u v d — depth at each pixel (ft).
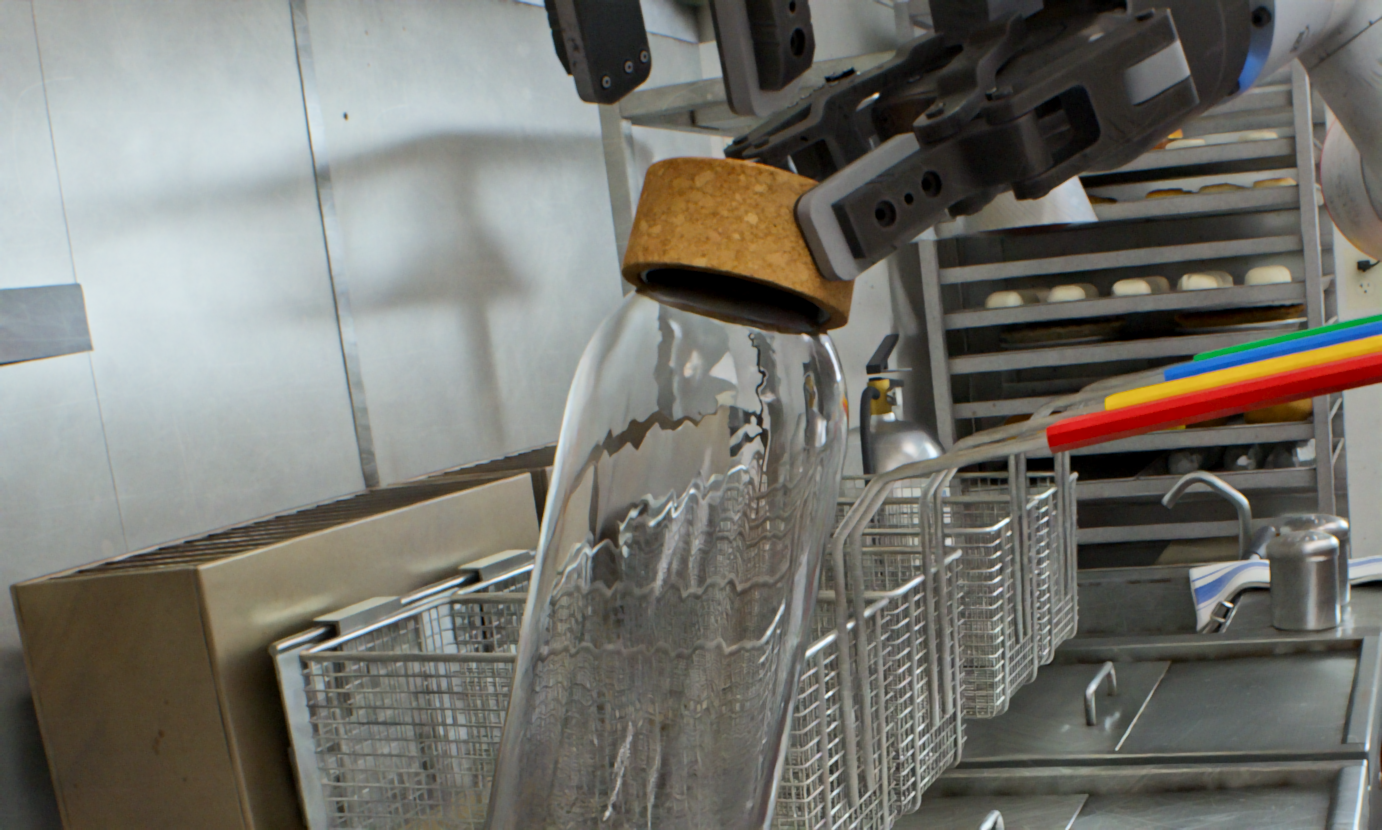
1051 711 4.872
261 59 4.369
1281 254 10.598
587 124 6.157
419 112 5.103
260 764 3.270
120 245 3.883
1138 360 11.039
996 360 9.505
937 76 1.381
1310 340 4.056
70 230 3.724
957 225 5.903
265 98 4.391
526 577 4.062
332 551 3.501
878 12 9.486
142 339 3.965
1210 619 6.375
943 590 3.754
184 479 4.116
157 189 4.001
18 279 3.576
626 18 1.254
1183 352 9.216
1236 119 10.185
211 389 4.210
